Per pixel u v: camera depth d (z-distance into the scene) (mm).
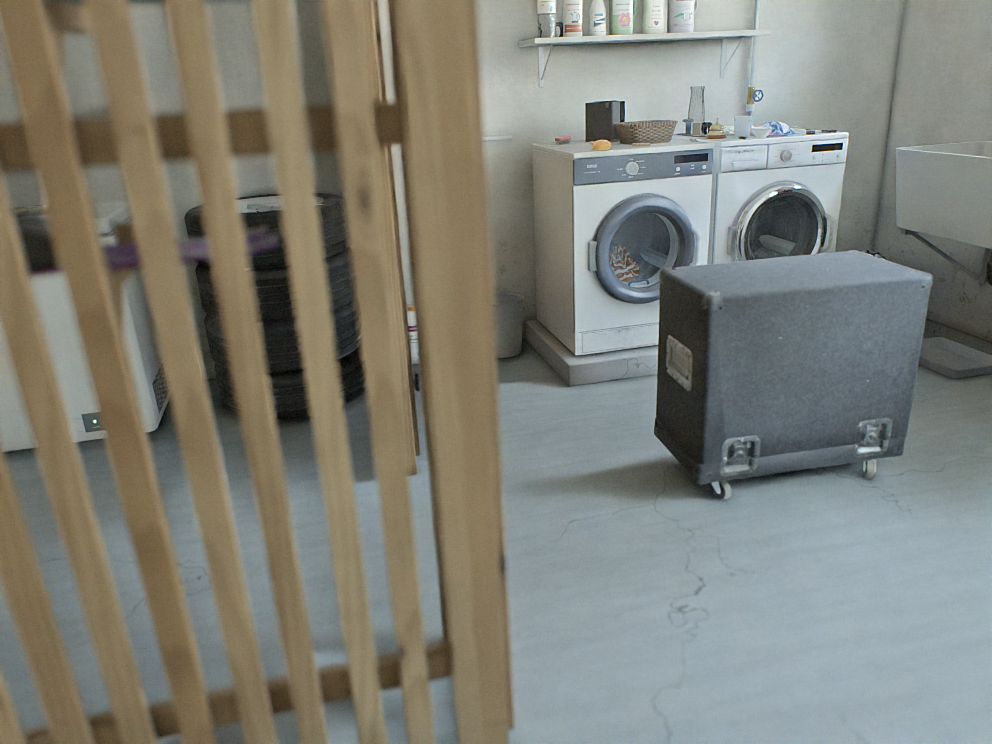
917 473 2420
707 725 1530
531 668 1700
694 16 3502
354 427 2945
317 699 1306
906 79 3785
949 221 3016
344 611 1260
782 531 2154
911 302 2167
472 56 1044
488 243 1138
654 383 3219
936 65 3598
